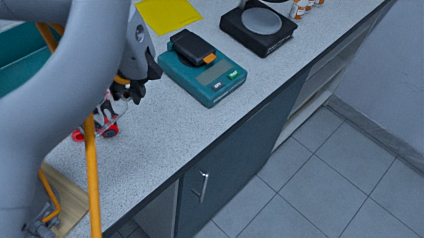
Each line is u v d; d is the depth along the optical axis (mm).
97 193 289
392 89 1785
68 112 236
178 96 907
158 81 931
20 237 240
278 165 1822
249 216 1636
